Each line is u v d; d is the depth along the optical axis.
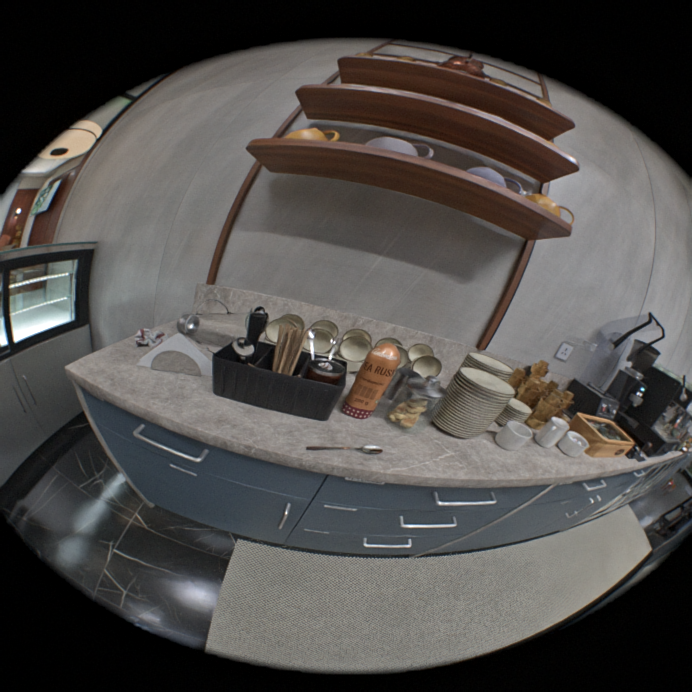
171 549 0.522
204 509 0.589
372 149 0.391
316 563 0.705
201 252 0.792
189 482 0.494
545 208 0.470
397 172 0.489
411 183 0.550
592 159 0.396
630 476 0.568
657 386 0.676
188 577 0.403
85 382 0.342
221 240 0.747
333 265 0.820
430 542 0.662
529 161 0.441
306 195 0.695
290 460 0.383
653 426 0.657
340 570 0.683
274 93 0.364
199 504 0.570
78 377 0.338
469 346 0.917
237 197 0.666
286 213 0.729
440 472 0.414
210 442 0.377
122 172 0.521
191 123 0.423
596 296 0.789
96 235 0.697
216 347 0.685
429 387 0.503
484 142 0.435
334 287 0.856
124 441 0.443
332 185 0.674
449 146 0.551
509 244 0.740
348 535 0.602
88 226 0.658
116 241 0.732
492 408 0.489
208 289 0.843
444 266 0.803
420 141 0.551
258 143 0.373
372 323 0.891
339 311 0.882
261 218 0.736
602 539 0.673
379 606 0.460
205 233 0.755
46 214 0.885
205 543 0.642
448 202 0.626
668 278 0.632
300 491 0.458
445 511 0.505
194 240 0.767
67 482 0.505
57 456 0.593
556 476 0.431
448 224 0.728
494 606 0.361
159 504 0.660
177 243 0.768
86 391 0.374
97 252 0.746
